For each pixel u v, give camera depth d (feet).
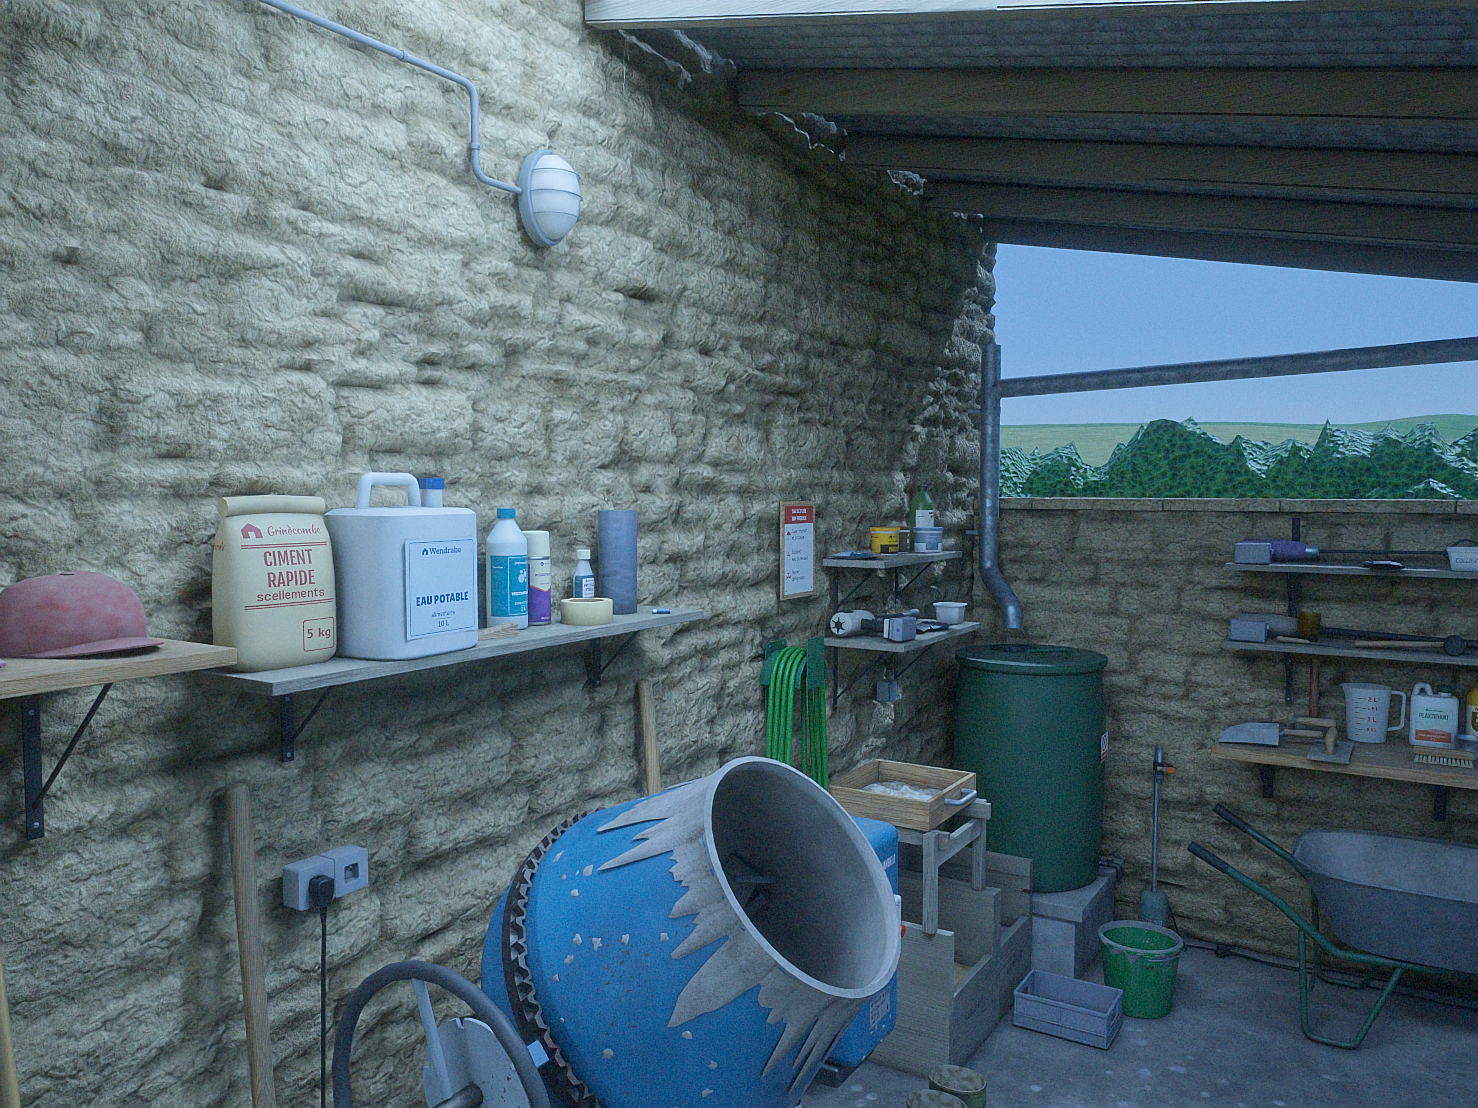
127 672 4.391
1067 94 8.450
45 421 5.187
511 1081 4.879
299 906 6.194
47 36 5.138
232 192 5.927
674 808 5.727
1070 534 14.845
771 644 10.820
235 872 5.889
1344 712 13.238
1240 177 9.781
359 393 6.674
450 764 7.370
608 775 8.802
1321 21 6.805
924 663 14.284
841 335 12.028
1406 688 12.853
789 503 11.000
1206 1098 10.591
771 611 10.835
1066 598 14.872
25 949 5.155
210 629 5.892
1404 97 7.290
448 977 4.704
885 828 7.690
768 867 6.907
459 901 7.469
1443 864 12.420
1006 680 13.232
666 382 9.312
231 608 5.639
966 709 13.672
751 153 10.378
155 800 5.646
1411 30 6.749
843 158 11.968
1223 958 13.739
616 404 8.790
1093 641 14.785
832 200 11.792
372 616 6.068
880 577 13.113
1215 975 13.259
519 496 7.842
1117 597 14.577
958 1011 10.974
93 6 5.301
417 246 7.026
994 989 11.897
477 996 4.623
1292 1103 10.505
